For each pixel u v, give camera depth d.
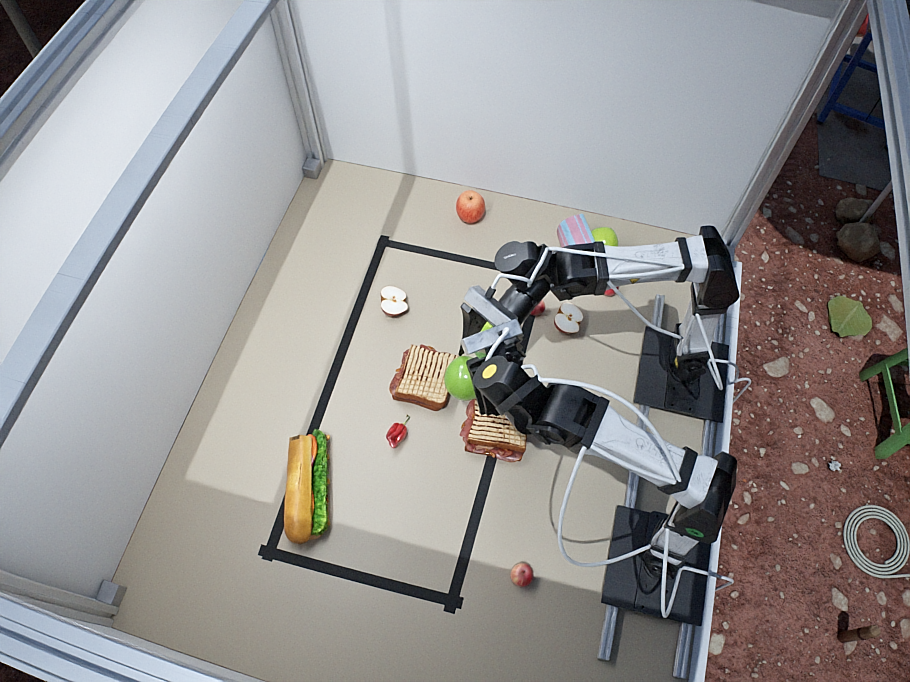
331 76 1.529
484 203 1.652
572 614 1.245
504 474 1.377
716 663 2.028
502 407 0.923
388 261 1.628
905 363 2.378
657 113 1.386
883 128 3.021
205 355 1.454
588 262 1.095
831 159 3.061
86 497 1.128
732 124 1.356
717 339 1.515
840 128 3.166
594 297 1.585
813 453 2.362
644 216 1.670
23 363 0.577
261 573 1.274
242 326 1.538
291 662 1.197
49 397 0.983
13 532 0.956
